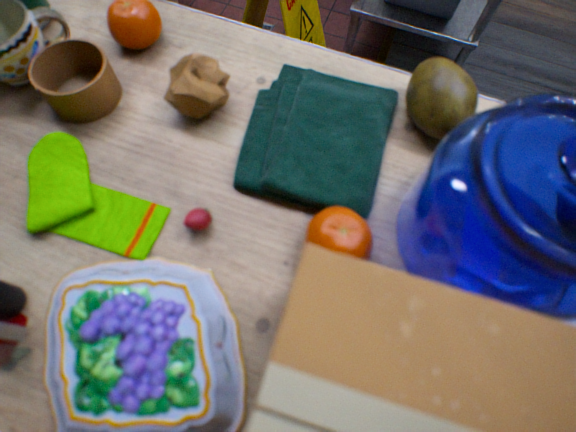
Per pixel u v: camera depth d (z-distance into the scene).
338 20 1.793
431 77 0.394
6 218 0.380
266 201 0.399
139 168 0.409
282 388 0.210
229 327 0.340
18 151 0.412
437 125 0.397
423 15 1.474
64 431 0.302
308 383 0.211
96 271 0.351
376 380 0.213
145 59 0.473
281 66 0.476
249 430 0.201
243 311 0.352
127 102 0.445
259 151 0.413
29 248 0.369
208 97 0.394
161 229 0.382
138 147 0.420
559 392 0.214
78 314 0.311
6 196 0.390
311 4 1.367
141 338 0.297
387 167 0.422
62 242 0.373
